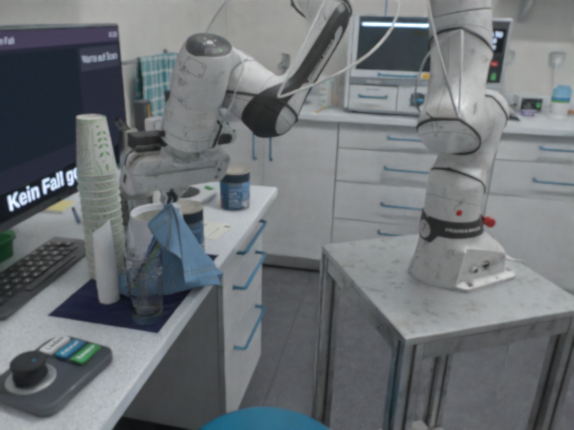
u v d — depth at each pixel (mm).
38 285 1021
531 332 974
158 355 859
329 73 2868
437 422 1536
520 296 1026
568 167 2234
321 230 2594
